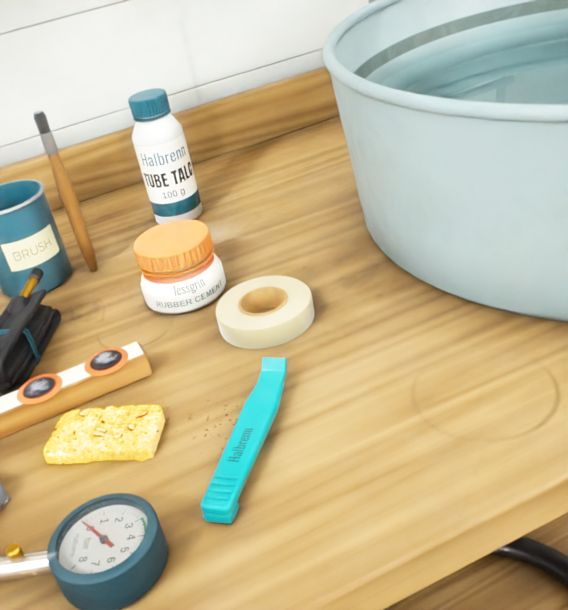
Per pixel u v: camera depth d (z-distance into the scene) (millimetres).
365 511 403
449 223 508
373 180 566
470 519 386
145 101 680
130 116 849
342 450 444
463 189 482
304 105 898
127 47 816
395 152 514
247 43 866
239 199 770
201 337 571
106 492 450
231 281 633
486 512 388
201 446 469
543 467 406
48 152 629
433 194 504
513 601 1074
